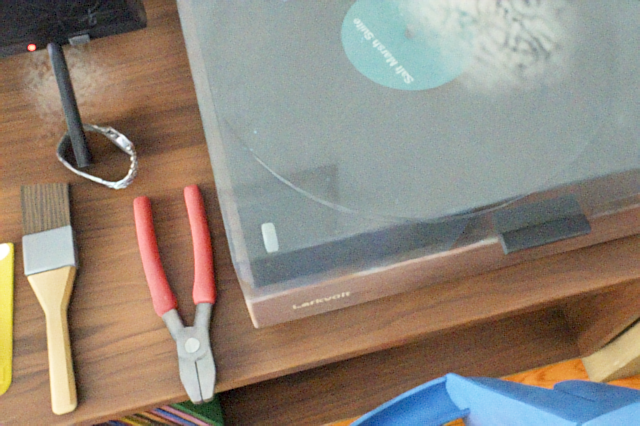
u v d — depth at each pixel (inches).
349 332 20.75
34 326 20.93
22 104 24.42
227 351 20.54
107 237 22.18
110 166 23.30
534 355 37.56
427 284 20.54
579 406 13.26
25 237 21.60
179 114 24.18
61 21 21.70
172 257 21.86
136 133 23.86
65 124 24.05
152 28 25.84
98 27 22.30
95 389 20.10
